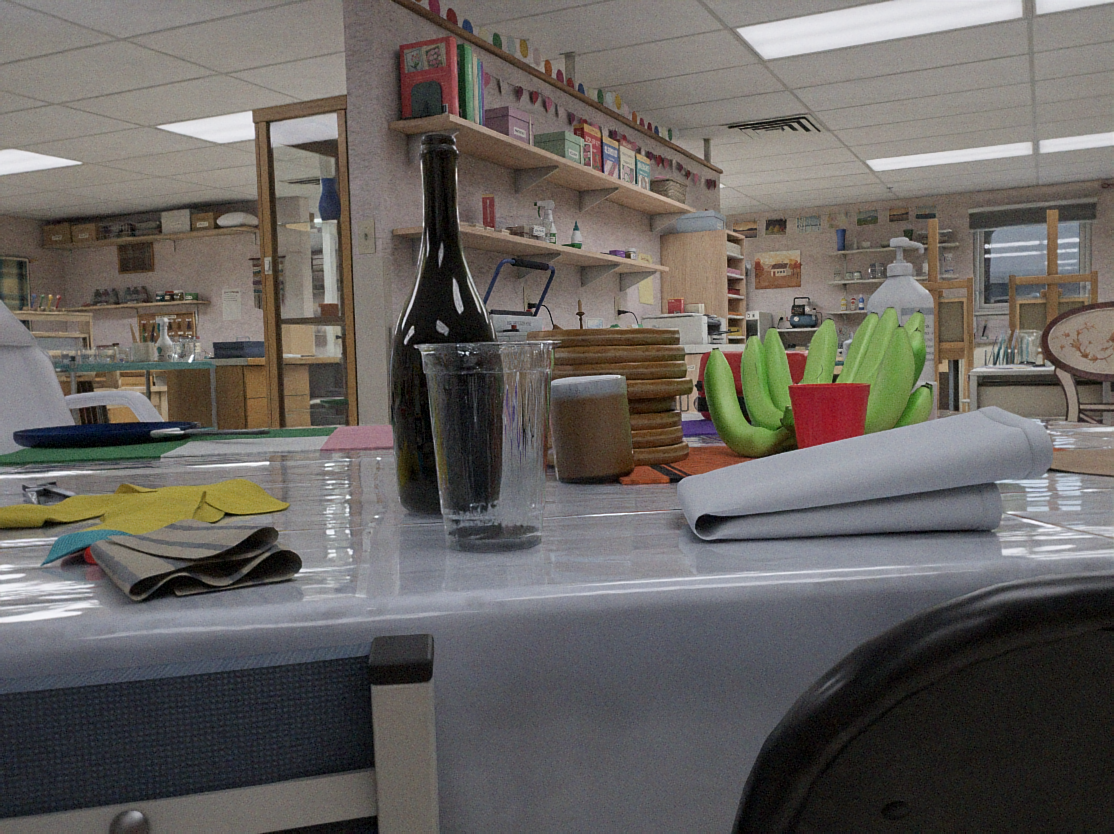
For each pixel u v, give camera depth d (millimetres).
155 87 5297
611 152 4847
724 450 1215
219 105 5681
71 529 785
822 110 6165
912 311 1387
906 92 5807
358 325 3451
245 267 9083
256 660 354
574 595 531
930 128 6784
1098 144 7573
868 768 356
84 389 4678
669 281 5839
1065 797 369
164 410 7292
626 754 535
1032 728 348
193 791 345
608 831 534
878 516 654
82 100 5526
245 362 5397
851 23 4560
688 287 5791
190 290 9387
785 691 550
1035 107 6292
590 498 871
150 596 548
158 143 6614
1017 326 7584
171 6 4119
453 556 632
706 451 1208
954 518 657
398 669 342
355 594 537
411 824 357
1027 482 903
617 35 4608
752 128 6496
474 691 523
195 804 343
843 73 5364
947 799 365
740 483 698
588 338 1062
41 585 585
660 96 5713
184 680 340
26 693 329
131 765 339
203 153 6955
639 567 584
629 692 536
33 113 5796
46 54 4717
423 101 3418
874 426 1005
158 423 1790
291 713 350
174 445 1523
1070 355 3046
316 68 5006
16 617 511
